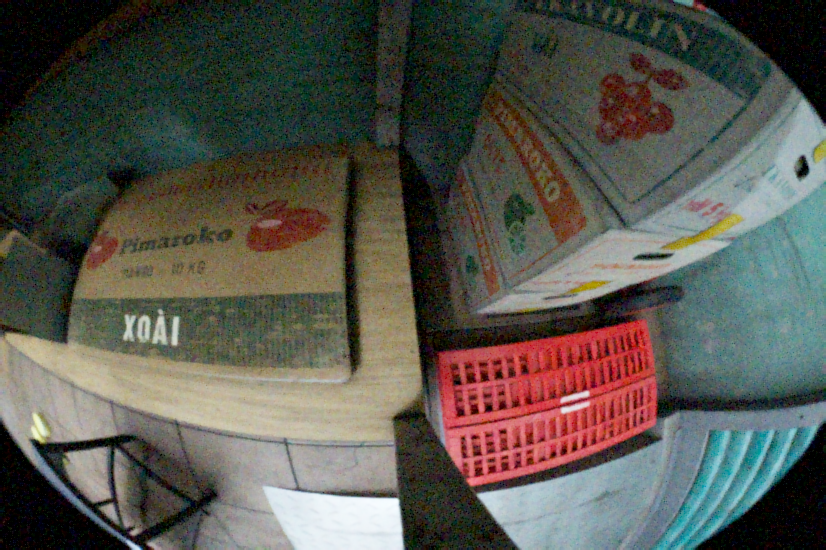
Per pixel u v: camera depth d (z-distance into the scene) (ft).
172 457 1.107
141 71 0.512
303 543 0.835
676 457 1.029
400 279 1.209
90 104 0.478
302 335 0.975
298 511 1.059
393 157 1.556
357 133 1.628
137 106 0.787
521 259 1.031
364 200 1.386
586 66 0.401
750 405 0.633
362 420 0.932
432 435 0.680
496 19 0.660
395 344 1.085
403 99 1.340
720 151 0.209
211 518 0.796
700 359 1.404
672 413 1.303
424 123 1.576
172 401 0.839
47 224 0.854
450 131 1.664
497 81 0.912
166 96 0.837
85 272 0.947
